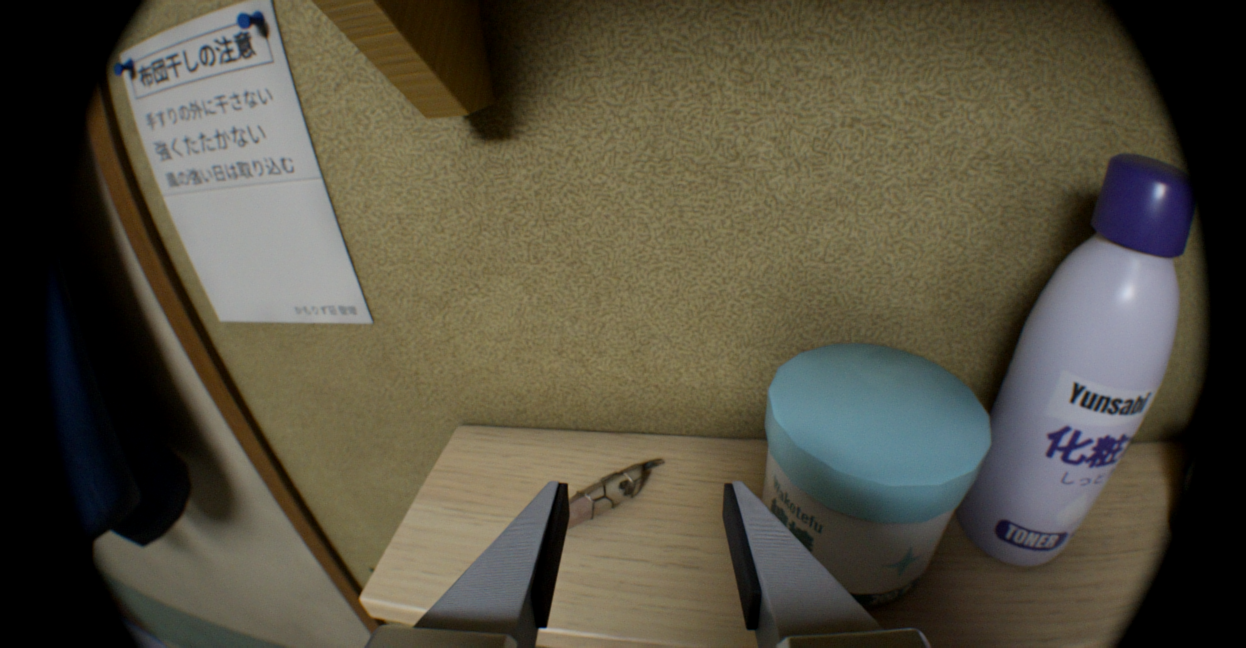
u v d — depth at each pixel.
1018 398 0.196
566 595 0.232
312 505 0.431
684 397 0.302
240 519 0.512
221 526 0.531
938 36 0.186
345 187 0.260
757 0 0.191
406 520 0.274
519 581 0.084
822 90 0.205
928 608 0.210
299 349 0.328
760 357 0.279
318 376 0.339
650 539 0.255
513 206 0.253
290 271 0.293
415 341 0.309
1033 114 0.194
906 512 0.171
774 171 0.226
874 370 0.215
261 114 0.242
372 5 0.139
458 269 0.277
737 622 0.215
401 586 0.239
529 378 0.312
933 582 0.220
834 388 0.207
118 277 0.348
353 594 0.495
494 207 0.254
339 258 0.283
